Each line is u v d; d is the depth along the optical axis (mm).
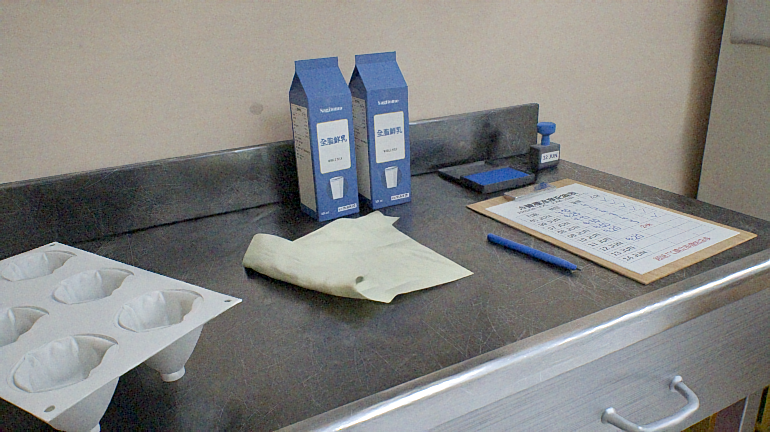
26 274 599
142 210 841
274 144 905
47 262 610
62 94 776
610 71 1232
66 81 774
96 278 559
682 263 655
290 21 887
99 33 775
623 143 1318
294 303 616
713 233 728
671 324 600
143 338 438
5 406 475
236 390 480
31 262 603
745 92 1280
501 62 1094
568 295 604
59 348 440
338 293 608
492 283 638
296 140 846
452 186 973
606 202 853
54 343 441
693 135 1427
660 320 588
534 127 1141
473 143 1083
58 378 440
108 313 478
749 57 1257
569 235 744
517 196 872
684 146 1424
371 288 638
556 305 586
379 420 449
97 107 800
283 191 934
